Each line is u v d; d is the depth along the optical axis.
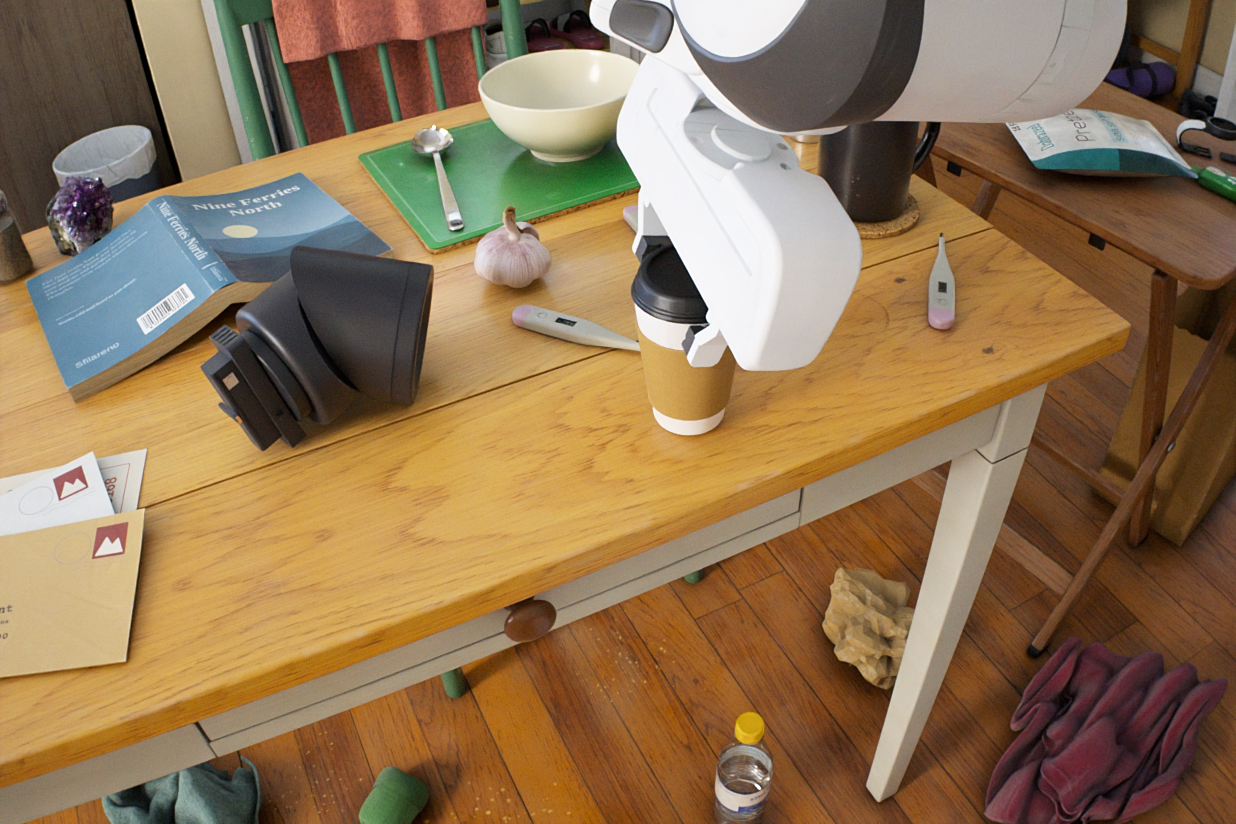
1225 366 1.241
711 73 0.299
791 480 0.578
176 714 0.468
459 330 0.690
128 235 0.779
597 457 0.585
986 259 0.731
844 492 0.687
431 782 1.213
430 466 0.586
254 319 0.554
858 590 1.318
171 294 0.700
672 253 0.554
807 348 0.452
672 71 0.497
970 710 1.246
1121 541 1.448
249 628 0.497
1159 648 1.289
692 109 0.484
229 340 0.547
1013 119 0.341
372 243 0.771
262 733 0.568
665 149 0.510
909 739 1.055
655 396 0.579
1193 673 1.135
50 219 0.797
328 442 0.607
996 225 2.188
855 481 0.685
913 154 0.740
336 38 1.163
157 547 0.544
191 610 0.507
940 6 0.263
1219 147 1.061
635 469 0.575
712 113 0.488
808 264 0.420
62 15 2.054
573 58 0.908
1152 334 0.989
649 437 0.596
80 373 0.654
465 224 0.793
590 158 0.873
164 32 1.897
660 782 1.201
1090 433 1.640
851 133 0.716
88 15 2.086
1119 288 1.978
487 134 0.925
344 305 0.564
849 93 0.272
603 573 0.619
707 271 0.479
